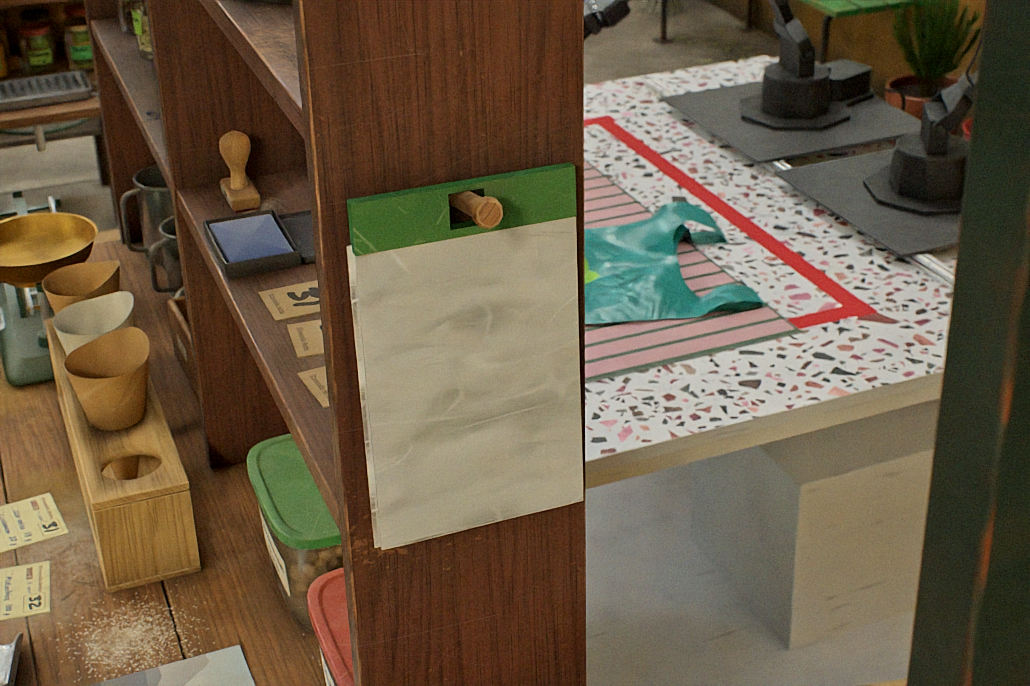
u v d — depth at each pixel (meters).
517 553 1.148
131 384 1.656
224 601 1.592
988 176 0.563
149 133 1.804
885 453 2.396
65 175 4.933
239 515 1.729
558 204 1.004
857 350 2.181
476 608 1.156
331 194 0.970
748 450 2.458
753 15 6.192
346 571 1.112
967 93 2.498
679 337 2.223
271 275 1.460
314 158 0.956
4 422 1.917
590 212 2.625
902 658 2.444
